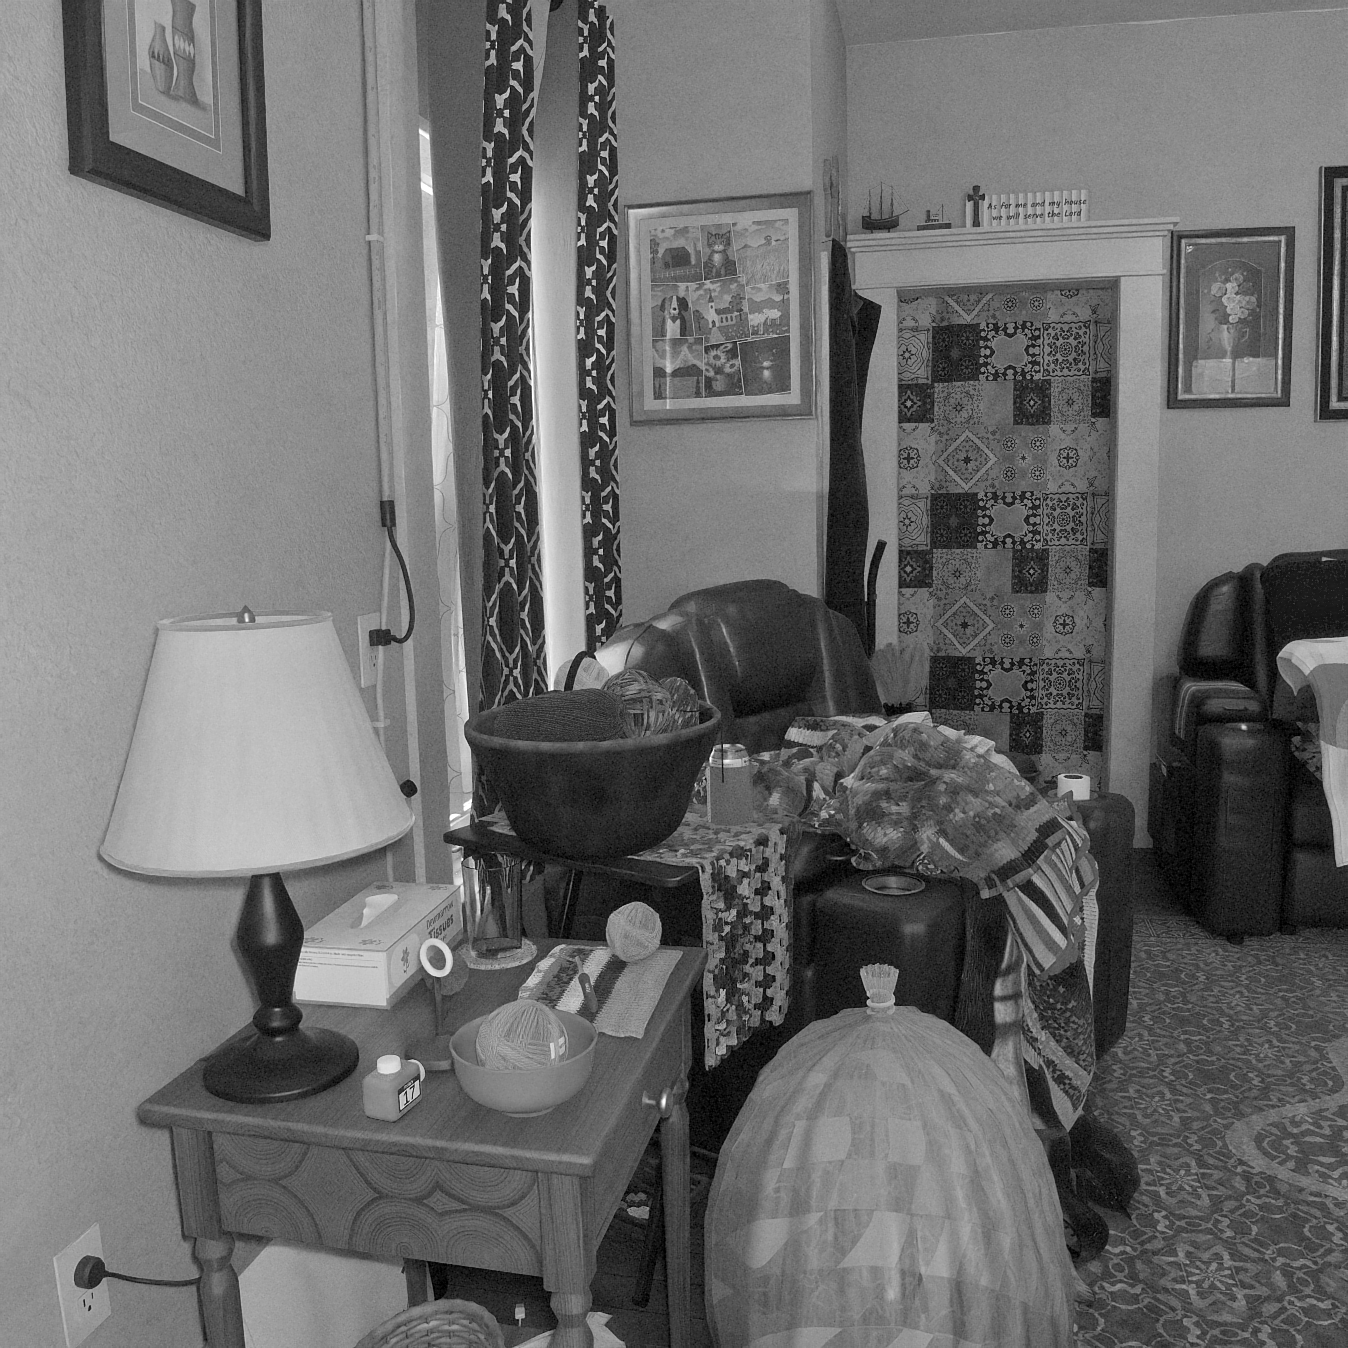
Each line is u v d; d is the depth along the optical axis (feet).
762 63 10.032
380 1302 5.204
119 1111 4.233
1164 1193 6.901
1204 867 10.683
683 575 10.830
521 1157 3.269
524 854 6.114
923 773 6.899
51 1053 3.899
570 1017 3.688
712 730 5.858
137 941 4.345
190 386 4.630
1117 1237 6.496
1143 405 13.348
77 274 3.986
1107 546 14.361
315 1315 4.738
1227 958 10.481
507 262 6.877
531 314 8.872
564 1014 3.702
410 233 6.391
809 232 10.070
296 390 5.408
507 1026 3.458
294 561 5.417
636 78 10.287
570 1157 3.242
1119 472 13.510
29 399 3.785
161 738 3.321
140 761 3.355
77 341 3.997
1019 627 14.684
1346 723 9.240
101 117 3.946
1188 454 13.373
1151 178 13.040
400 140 6.246
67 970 3.980
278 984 3.675
